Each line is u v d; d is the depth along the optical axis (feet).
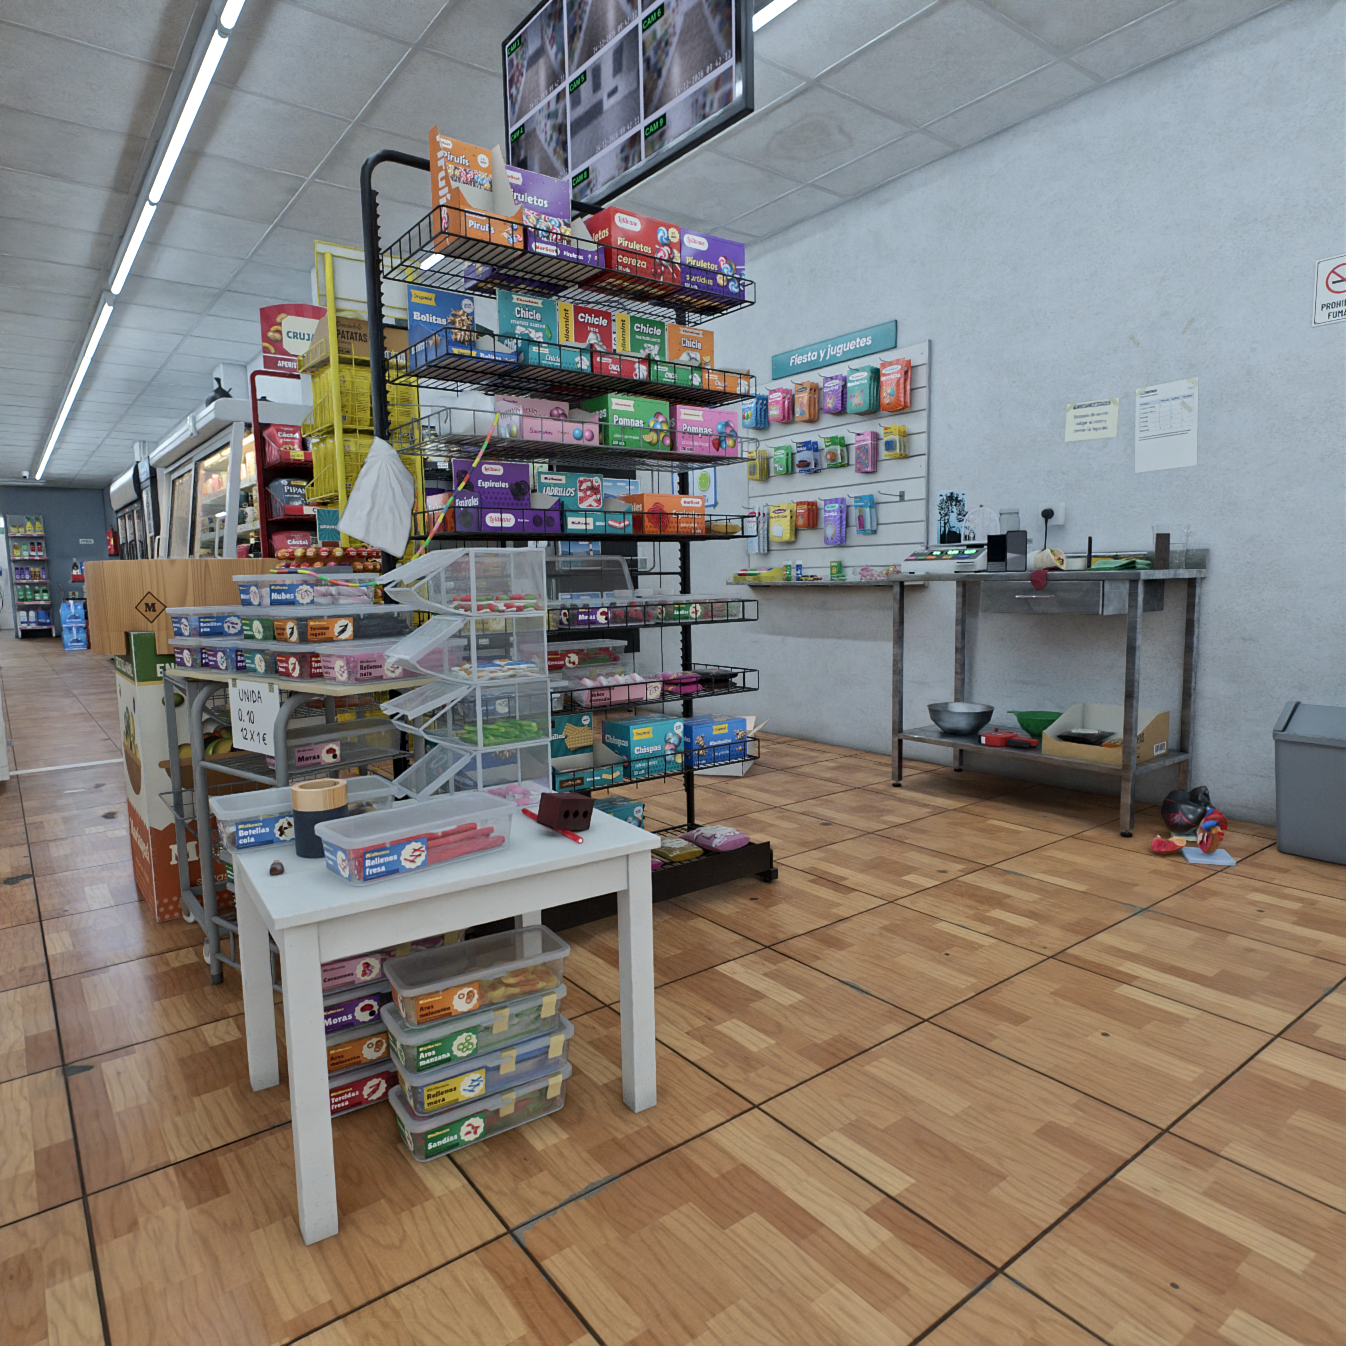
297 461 14.097
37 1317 3.538
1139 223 10.342
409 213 13.847
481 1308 3.540
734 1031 5.641
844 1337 3.373
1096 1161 4.342
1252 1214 3.968
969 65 10.072
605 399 7.022
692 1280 3.659
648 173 7.578
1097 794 11.317
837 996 6.078
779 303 14.977
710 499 16.807
